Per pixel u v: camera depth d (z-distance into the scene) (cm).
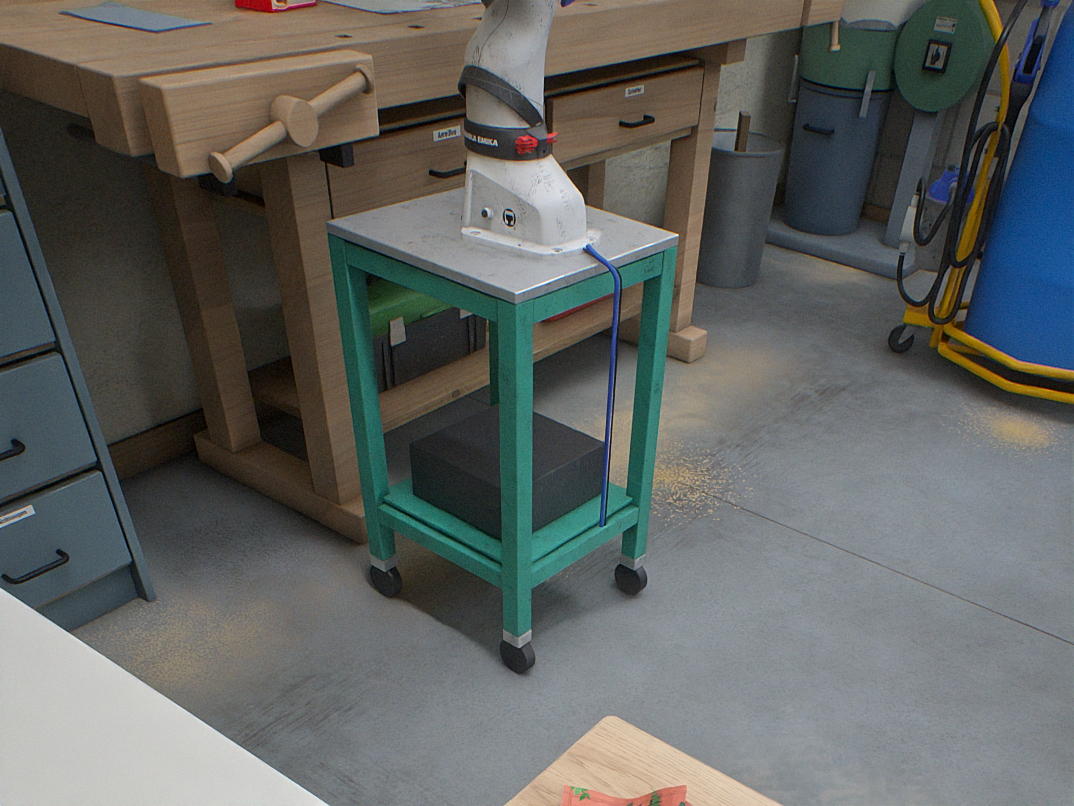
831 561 212.1
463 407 252.5
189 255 185.0
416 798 155.3
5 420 149.2
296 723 165.6
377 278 206.6
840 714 176.4
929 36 310.1
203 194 181.7
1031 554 219.7
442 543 170.1
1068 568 216.5
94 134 139.3
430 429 242.8
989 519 229.5
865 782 164.5
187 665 174.2
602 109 210.5
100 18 142.5
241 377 206.8
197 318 194.3
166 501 211.8
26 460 154.6
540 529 172.4
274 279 225.8
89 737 53.6
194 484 217.5
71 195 182.5
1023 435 262.3
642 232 150.2
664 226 261.9
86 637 178.0
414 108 180.1
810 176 347.7
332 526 206.9
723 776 99.0
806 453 246.9
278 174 159.2
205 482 218.4
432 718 168.7
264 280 223.8
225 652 177.5
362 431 166.7
